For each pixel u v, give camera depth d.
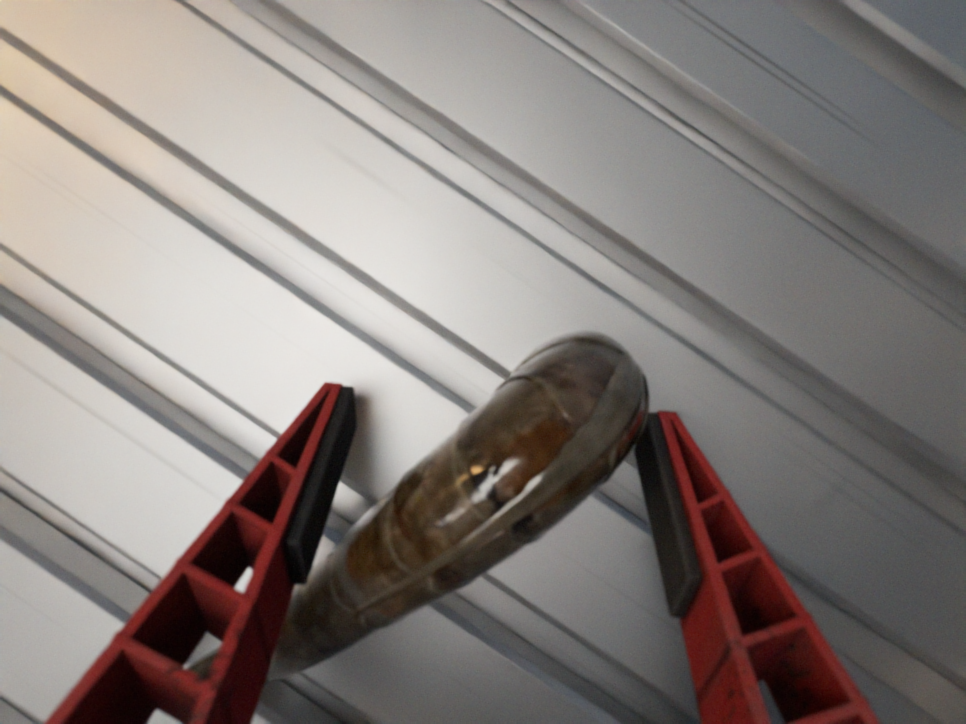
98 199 0.111
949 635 0.113
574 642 0.123
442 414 0.112
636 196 0.114
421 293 0.112
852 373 0.115
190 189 0.124
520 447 0.078
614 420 0.084
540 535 0.083
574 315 0.113
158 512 0.109
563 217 0.120
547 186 0.114
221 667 0.060
